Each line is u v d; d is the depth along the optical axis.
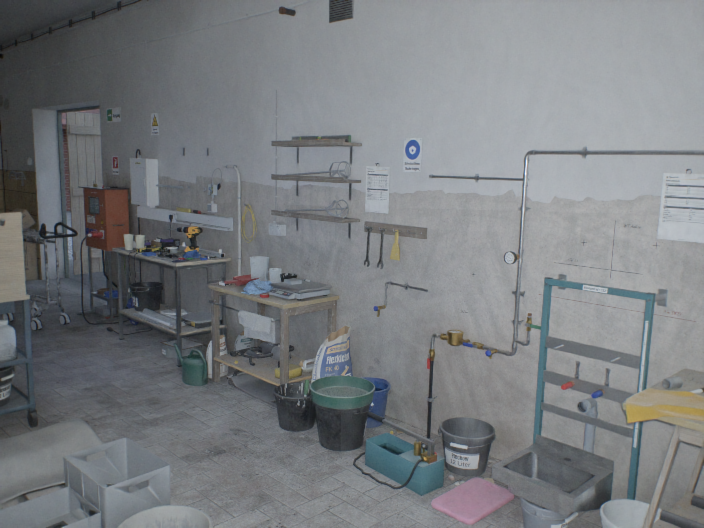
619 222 3.092
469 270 3.746
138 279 6.798
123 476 3.068
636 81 2.974
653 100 2.929
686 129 2.841
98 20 6.832
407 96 3.954
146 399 4.547
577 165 3.217
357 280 4.423
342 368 4.326
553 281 3.197
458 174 3.738
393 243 4.152
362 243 4.354
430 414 3.973
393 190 4.110
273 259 5.082
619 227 3.094
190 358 4.856
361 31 4.175
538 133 3.352
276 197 4.963
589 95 3.139
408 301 4.107
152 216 6.311
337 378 4.042
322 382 3.998
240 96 5.190
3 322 3.971
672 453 2.369
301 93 4.655
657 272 2.988
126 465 3.070
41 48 8.112
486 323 3.696
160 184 6.216
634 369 3.108
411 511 3.148
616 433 3.204
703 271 2.846
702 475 2.932
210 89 5.488
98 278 9.145
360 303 4.424
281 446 3.839
